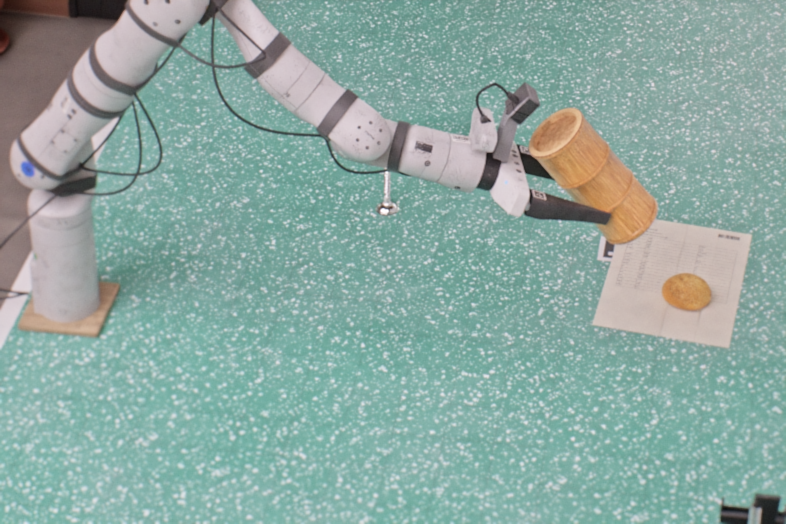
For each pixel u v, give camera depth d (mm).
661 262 3258
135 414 2916
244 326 3091
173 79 3686
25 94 4945
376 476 2821
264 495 2784
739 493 2814
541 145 2814
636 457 2869
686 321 3131
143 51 2705
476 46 3815
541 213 2765
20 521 2729
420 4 3944
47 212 2973
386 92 3668
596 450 2879
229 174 3434
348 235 3296
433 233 3307
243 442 2872
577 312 3143
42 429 2884
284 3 3932
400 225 3324
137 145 3501
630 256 3269
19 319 3091
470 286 3191
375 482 2811
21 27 5215
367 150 2707
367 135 2705
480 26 3878
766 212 3385
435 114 3611
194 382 2979
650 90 3700
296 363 3021
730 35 3876
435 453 2864
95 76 2760
